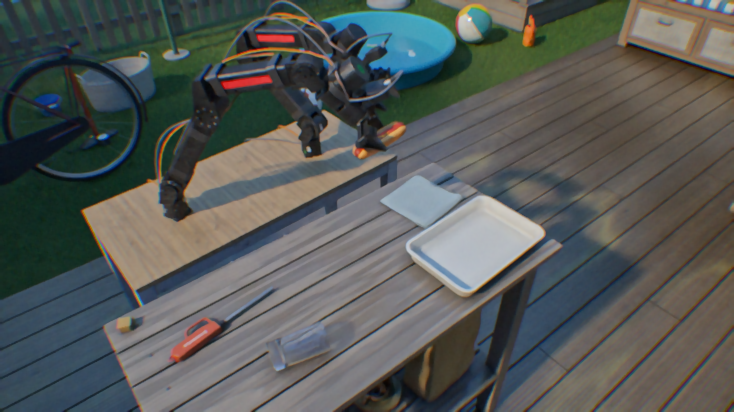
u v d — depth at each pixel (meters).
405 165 2.998
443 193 1.429
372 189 2.824
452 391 1.576
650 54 4.173
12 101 2.517
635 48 4.271
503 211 1.333
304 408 0.948
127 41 4.358
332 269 1.220
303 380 0.992
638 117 3.392
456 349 1.446
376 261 1.238
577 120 3.373
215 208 1.378
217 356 1.037
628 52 4.219
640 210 2.655
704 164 2.966
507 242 1.279
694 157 3.022
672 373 1.924
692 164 2.968
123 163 2.994
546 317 2.133
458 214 1.324
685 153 3.057
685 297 2.205
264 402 0.960
